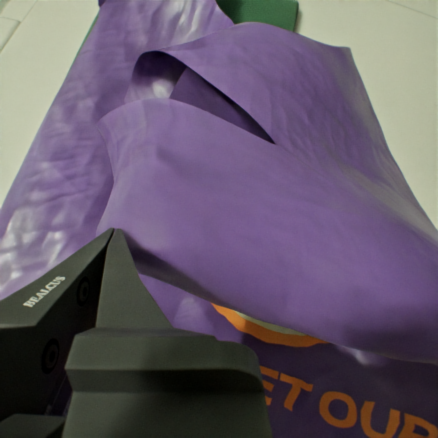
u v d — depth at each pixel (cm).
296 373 19.7
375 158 19.5
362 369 19.4
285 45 18.8
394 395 18.1
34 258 19.3
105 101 23.2
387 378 18.6
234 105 19.5
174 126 15.4
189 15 24.2
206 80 18.5
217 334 19.9
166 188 13.3
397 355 12.8
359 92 20.9
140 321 7.4
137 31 24.6
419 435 16.4
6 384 6.0
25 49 27.6
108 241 11.4
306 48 19.2
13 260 19.1
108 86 23.5
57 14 28.7
